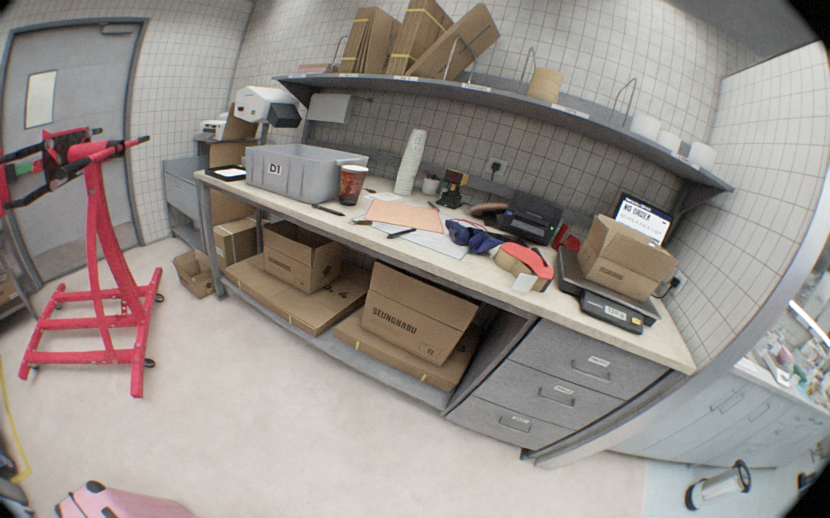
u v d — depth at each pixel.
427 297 0.953
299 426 0.901
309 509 0.559
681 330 0.564
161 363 0.933
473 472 0.809
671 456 0.613
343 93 1.303
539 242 0.941
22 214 0.620
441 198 1.139
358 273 1.627
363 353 1.180
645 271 0.543
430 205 1.090
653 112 0.693
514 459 0.873
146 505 0.213
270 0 1.123
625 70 0.662
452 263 0.668
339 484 0.692
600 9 0.532
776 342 0.493
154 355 0.953
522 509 0.615
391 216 0.879
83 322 0.786
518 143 1.057
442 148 1.224
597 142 0.889
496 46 0.869
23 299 0.559
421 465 0.829
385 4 0.928
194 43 1.103
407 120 1.232
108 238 0.722
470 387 0.843
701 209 0.644
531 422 0.764
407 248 0.694
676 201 0.783
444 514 0.610
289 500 0.575
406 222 0.855
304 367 1.199
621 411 0.579
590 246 0.685
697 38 0.344
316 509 0.566
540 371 0.666
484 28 0.708
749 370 0.370
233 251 1.589
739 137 0.387
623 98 0.736
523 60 0.856
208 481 0.532
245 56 1.459
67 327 0.717
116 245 0.776
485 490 0.721
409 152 1.069
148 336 1.033
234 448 0.712
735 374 0.407
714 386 0.465
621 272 0.580
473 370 0.993
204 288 1.410
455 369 1.084
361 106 1.298
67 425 0.370
